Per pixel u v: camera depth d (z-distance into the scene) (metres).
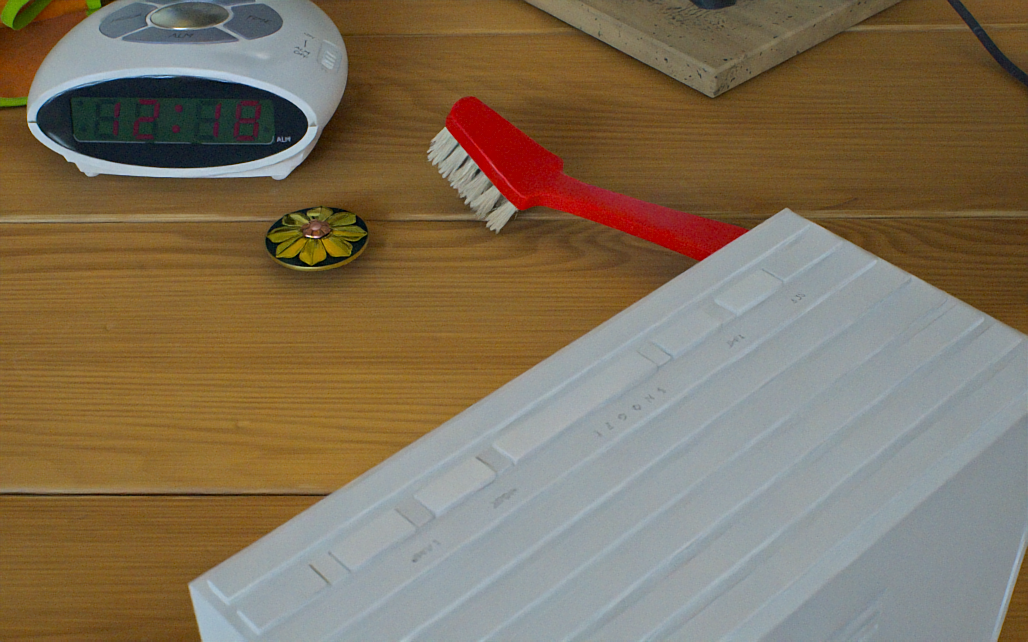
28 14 0.685
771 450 0.259
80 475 0.470
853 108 0.626
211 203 0.584
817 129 0.614
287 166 0.591
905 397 0.268
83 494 0.467
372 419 0.487
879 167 0.592
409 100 0.639
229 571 0.241
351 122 0.627
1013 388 0.269
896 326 0.284
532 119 0.625
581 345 0.281
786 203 0.574
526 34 0.682
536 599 0.235
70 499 0.462
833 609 0.247
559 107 0.632
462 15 0.696
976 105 0.625
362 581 0.238
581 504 0.250
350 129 0.622
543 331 0.519
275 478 0.467
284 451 0.477
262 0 0.615
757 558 0.242
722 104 0.631
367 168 0.600
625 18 0.660
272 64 0.577
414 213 0.575
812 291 0.292
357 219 0.556
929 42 0.667
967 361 0.275
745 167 0.594
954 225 0.561
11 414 0.493
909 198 0.575
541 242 0.559
